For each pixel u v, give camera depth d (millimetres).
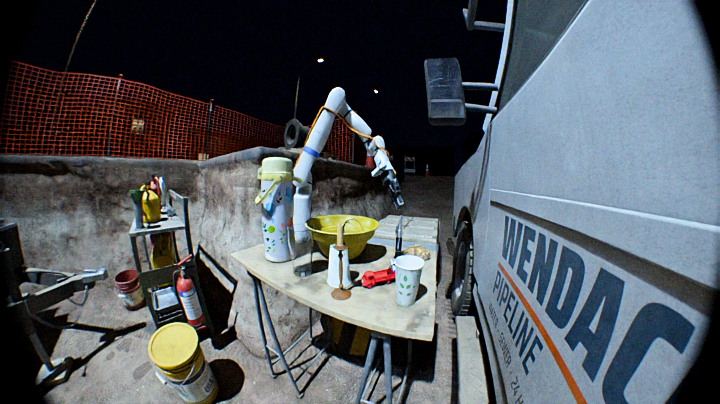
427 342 997
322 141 860
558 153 209
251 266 537
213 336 749
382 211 4039
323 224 843
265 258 623
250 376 584
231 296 1033
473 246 946
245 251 650
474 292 775
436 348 921
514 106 403
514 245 409
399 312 376
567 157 179
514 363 209
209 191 1834
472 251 1030
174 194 961
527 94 309
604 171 83
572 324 93
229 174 1573
